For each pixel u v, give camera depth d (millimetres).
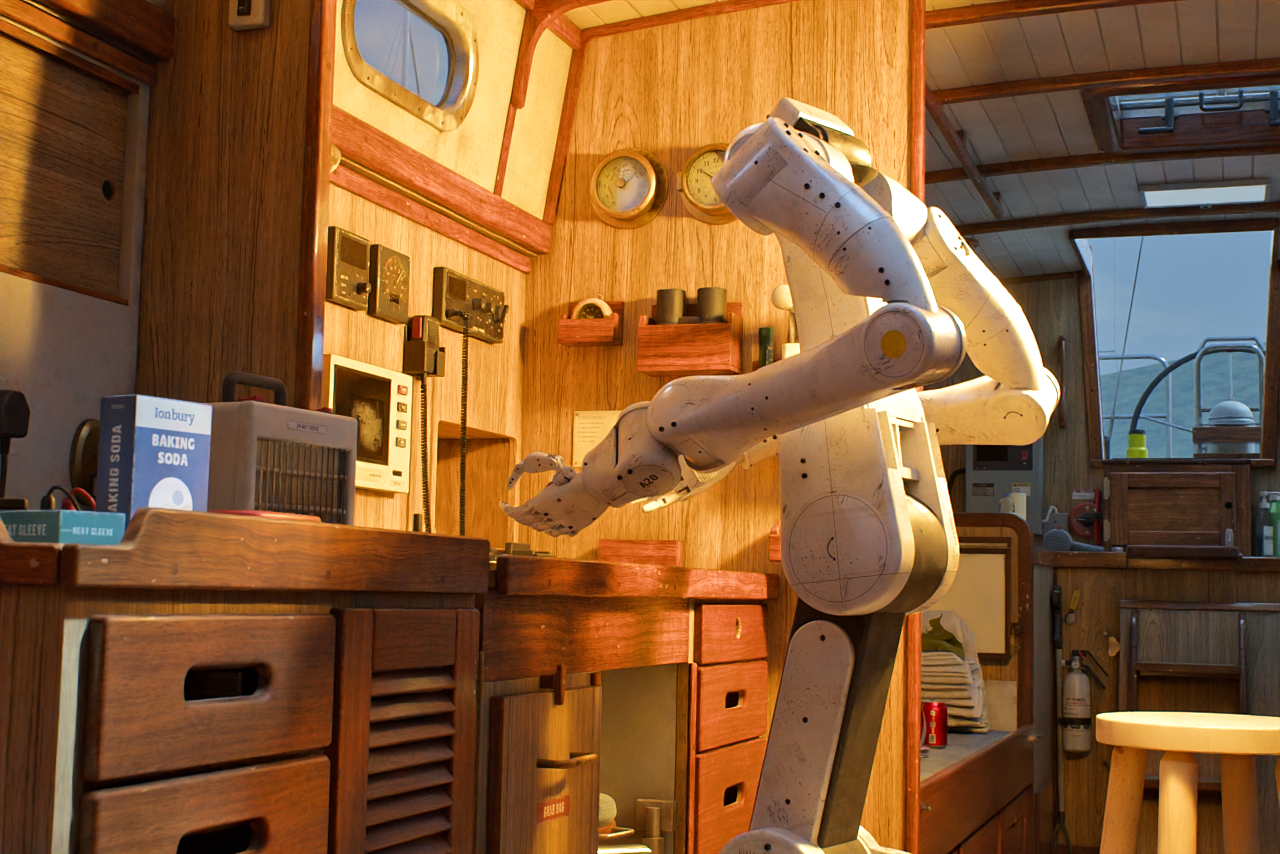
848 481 2047
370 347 2757
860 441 2044
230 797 1454
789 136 1945
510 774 2009
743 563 3173
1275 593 5369
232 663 1466
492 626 2009
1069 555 5558
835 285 2118
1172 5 3364
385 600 1758
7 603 1295
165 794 1367
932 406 2473
